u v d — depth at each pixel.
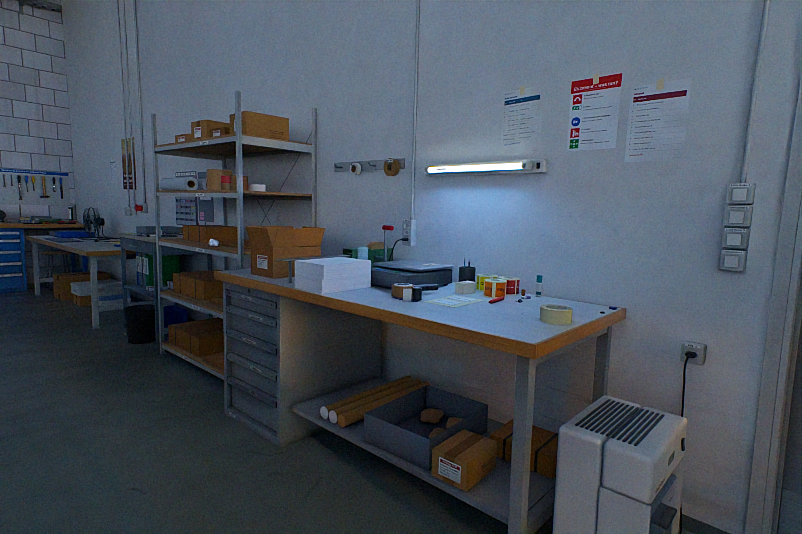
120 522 1.875
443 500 2.052
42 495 2.040
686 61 1.811
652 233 1.926
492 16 2.339
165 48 4.807
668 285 1.901
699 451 1.875
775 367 1.689
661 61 1.865
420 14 2.633
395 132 2.819
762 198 1.688
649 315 1.955
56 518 1.897
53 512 1.932
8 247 6.221
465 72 2.464
